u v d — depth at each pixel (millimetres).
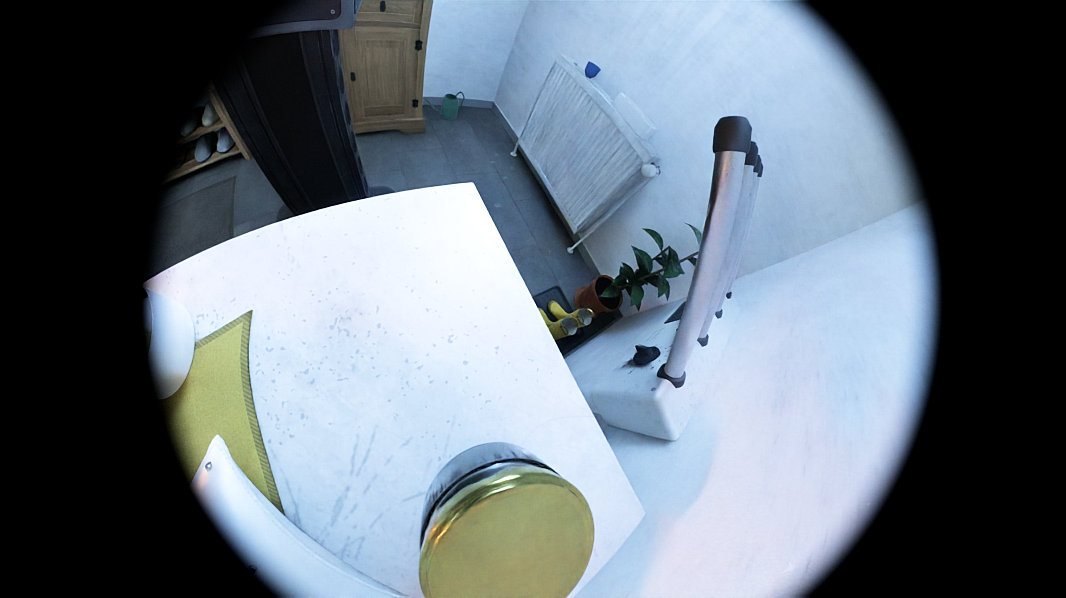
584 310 1019
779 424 169
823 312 257
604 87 843
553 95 949
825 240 456
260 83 175
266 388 78
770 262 628
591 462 152
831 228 430
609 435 338
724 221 164
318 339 101
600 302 1074
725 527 115
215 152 474
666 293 880
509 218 1247
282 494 63
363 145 957
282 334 91
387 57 670
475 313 151
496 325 155
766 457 148
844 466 83
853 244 331
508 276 172
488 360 144
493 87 1377
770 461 141
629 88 764
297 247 106
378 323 120
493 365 145
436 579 50
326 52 209
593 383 594
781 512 95
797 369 212
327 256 115
